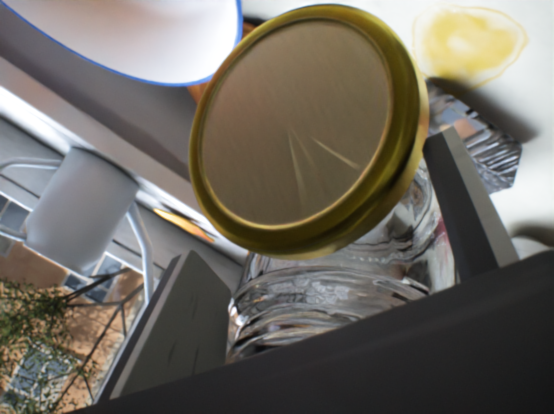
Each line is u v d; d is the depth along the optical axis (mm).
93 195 449
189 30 338
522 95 311
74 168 451
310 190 115
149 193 507
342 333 54
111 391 92
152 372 100
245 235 122
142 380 96
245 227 123
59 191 444
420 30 303
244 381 57
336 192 111
